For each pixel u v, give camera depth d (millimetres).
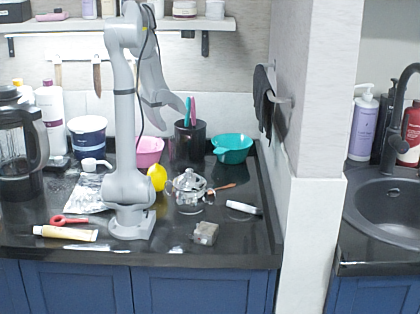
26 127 1109
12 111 1079
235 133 1500
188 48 1436
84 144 1393
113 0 1305
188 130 1400
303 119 900
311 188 953
